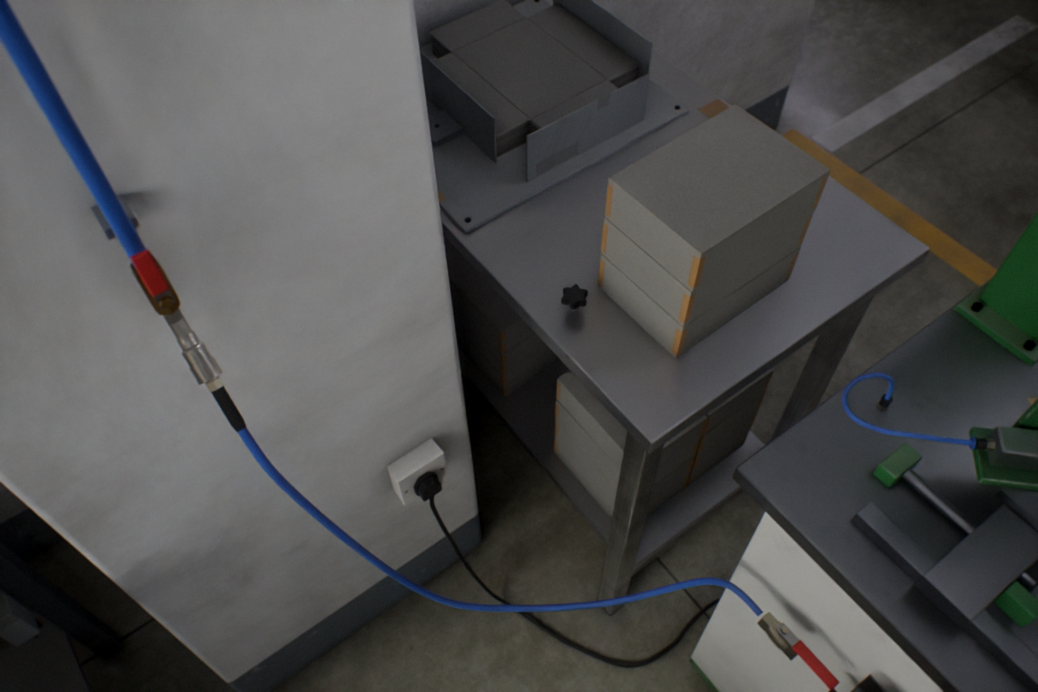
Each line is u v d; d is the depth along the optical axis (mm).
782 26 2238
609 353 1150
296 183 851
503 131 1336
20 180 679
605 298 1205
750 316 1182
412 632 1731
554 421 1805
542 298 1208
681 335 1100
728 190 1031
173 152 744
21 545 1793
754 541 1150
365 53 797
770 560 1140
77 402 868
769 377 1550
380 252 997
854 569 970
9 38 561
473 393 2062
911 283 2235
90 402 879
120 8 637
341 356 1085
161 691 1676
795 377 2071
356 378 1137
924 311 2181
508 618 1744
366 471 1319
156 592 1188
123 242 719
